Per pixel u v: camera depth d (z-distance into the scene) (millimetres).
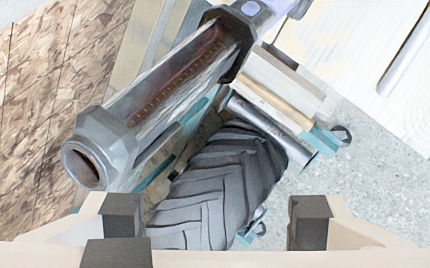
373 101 604
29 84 1218
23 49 1093
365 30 563
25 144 1406
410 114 589
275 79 1423
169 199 1401
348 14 563
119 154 311
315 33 595
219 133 1512
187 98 375
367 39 567
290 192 1997
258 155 1531
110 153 309
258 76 1445
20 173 1495
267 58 1417
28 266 92
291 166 1928
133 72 1609
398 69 550
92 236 132
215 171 1430
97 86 1620
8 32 998
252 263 96
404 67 546
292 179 1958
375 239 121
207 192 1419
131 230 136
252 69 1442
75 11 1193
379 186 1781
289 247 149
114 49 1552
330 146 1633
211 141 1522
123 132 312
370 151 1726
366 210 1864
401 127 603
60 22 1164
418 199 1728
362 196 1840
